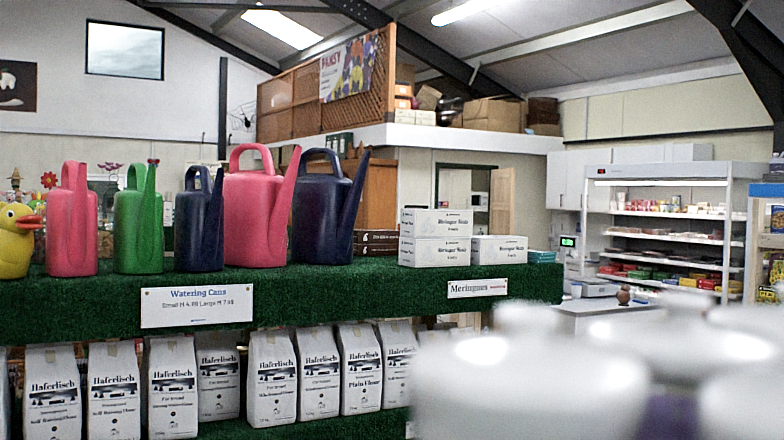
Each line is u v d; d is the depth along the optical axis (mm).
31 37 10259
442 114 8086
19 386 3197
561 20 7170
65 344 1640
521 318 267
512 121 8889
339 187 1943
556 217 8730
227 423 1761
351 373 1842
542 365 250
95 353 1579
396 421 1902
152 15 11074
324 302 1782
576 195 8135
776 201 5544
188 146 11499
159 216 1644
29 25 10236
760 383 229
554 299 2167
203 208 1687
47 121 10432
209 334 1809
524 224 8809
